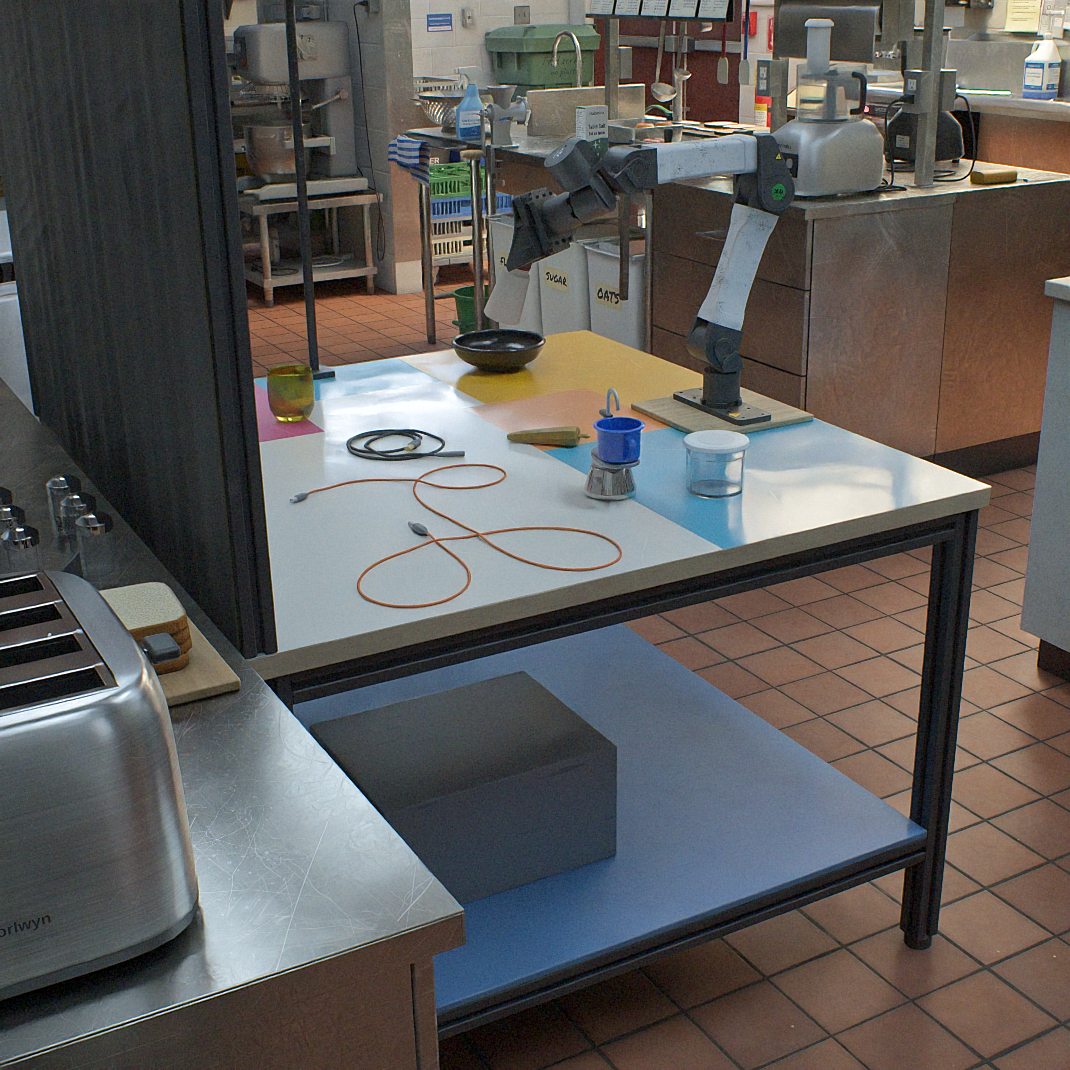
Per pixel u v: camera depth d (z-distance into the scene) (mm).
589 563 1901
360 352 6280
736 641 3544
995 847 2698
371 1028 1053
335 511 2102
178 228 1536
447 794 2101
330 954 1003
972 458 4582
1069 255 4517
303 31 6895
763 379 4299
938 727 2268
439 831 2112
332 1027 1036
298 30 6885
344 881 1081
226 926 1032
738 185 2410
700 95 10179
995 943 2434
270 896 1065
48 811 928
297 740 1282
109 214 1821
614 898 2183
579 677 2863
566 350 2946
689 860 2271
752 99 9345
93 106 1786
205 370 1550
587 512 2077
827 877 2252
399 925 1031
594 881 2225
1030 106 6473
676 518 2047
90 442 2180
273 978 986
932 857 2375
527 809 2177
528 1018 2288
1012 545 4081
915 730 3116
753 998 2320
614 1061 2193
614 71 5624
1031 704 3212
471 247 7523
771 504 2092
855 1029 2246
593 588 1856
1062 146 6455
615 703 2759
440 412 2556
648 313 4822
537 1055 2209
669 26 10337
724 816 2386
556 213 2298
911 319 4278
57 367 2334
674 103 6127
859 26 4264
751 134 2381
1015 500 4417
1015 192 4313
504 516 2069
